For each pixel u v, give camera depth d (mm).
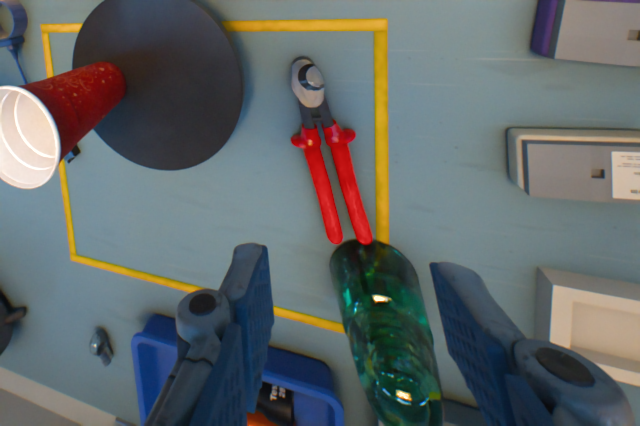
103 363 410
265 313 101
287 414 314
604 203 244
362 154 294
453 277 89
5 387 513
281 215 326
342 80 291
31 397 496
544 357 63
